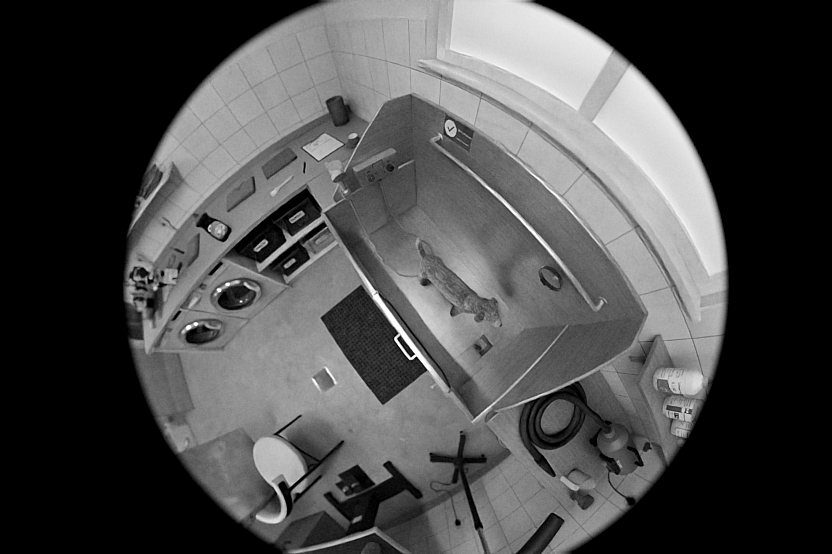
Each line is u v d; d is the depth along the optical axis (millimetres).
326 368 1495
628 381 545
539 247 641
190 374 1336
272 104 764
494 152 529
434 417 1417
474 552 536
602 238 420
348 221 1037
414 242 1279
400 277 1212
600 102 234
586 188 380
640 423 528
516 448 609
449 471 1275
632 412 568
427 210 1278
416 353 697
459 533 728
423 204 1266
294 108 891
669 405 264
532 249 681
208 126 558
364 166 758
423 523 946
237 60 384
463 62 402
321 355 1527
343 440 1328
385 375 1500
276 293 1599
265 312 1606
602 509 376
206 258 804
